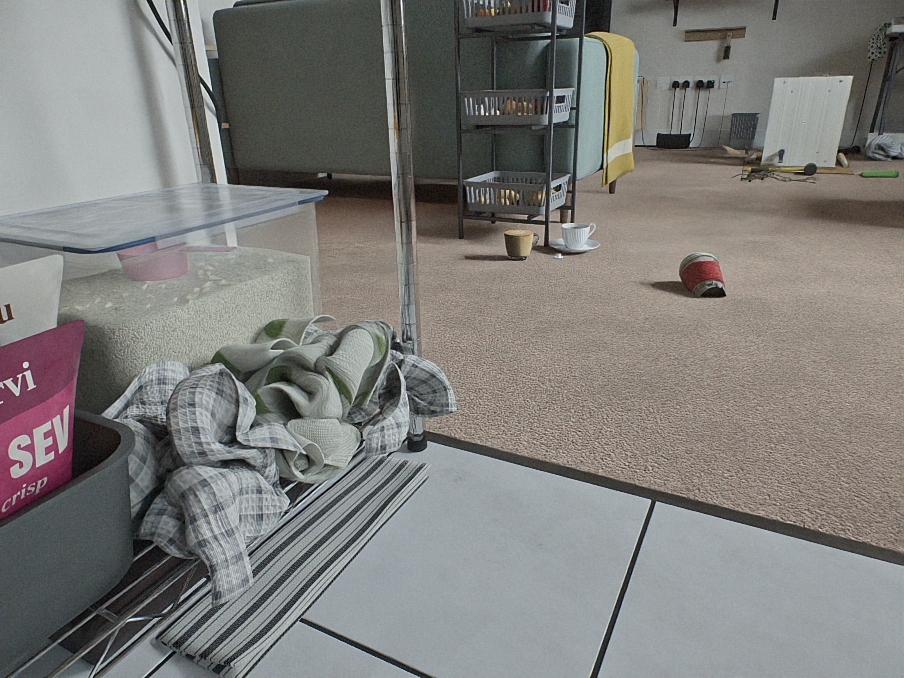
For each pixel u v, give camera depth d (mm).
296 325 668
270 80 2465
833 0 3947
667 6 4385
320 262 1749
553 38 1631
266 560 630
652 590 587
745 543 644
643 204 2460
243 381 645
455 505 715
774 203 2410
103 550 438
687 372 1026
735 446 815
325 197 2825
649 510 700
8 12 643
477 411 921
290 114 2475
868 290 1397
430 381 712
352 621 562
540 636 541
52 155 704
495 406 934
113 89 755
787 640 531
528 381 1010
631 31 4547
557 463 788
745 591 583
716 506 697
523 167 2102
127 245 516
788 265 1601
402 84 649
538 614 564
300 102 2433
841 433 838
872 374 1002
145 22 778
